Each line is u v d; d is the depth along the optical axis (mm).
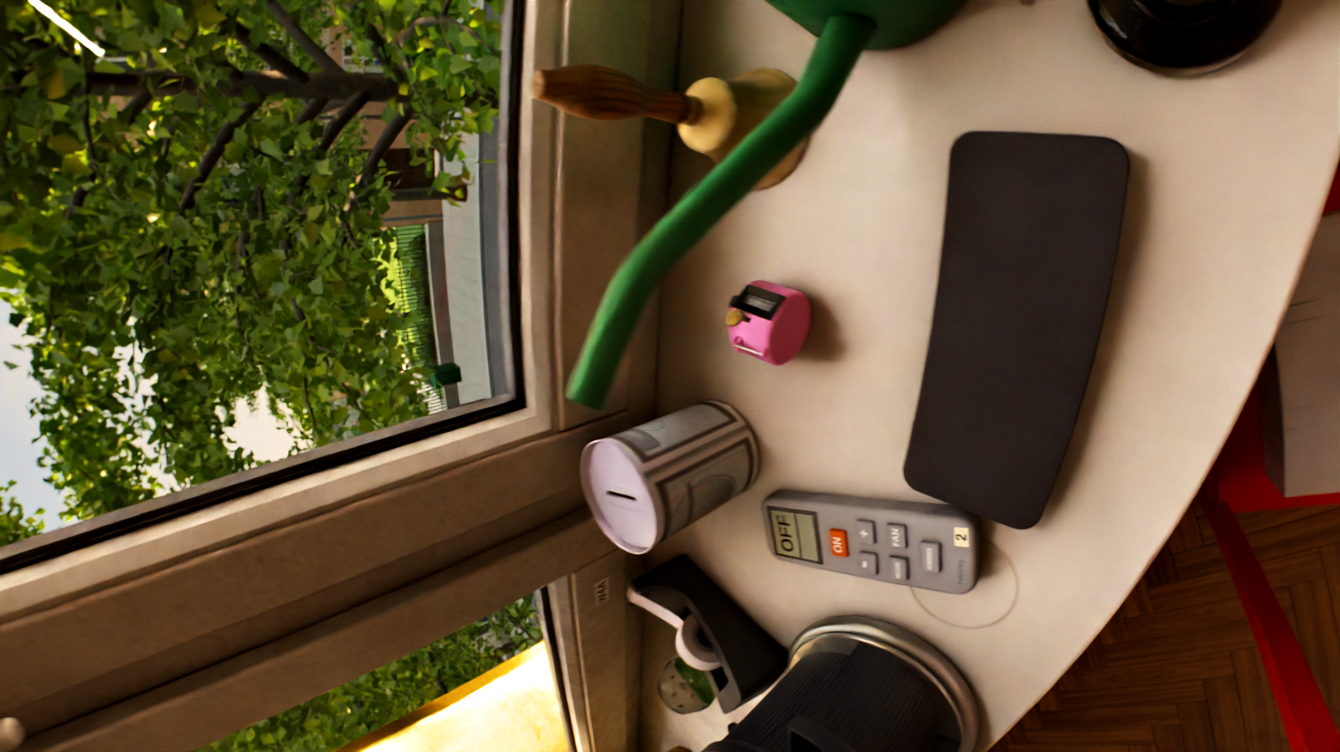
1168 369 142
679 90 302
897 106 202
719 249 318
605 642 471
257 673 201
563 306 290
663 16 273
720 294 329
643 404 411
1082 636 188
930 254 215
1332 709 379
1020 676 218
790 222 272
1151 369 148
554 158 250
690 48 283
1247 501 443
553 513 378
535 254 276
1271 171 94
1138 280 145
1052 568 198
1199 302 127
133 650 143
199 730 175
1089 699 785
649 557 496
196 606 168
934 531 231
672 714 577
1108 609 176
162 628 154
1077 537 186
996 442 194
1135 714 697
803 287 278
